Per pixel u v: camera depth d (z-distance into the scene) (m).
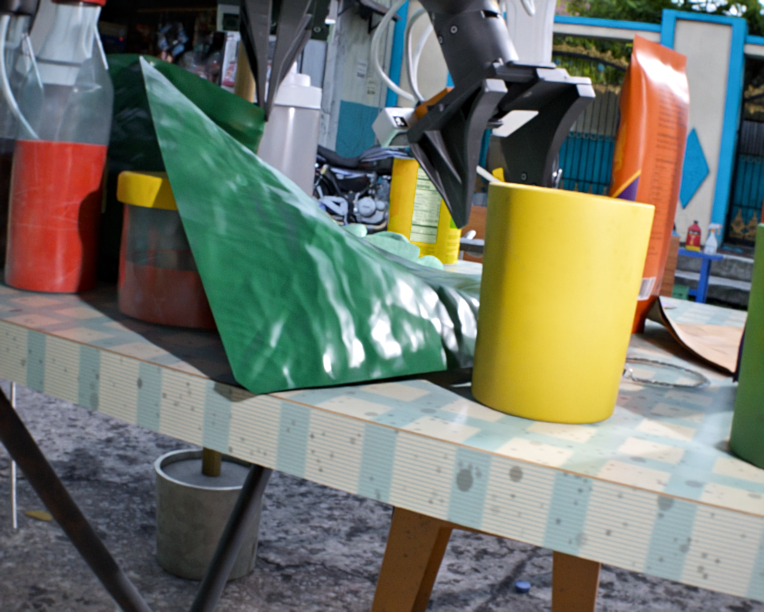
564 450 0.341
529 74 0.672
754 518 0.288
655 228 0.577
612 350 0.376
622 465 0.329
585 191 8.951
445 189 0.708
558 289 0.364
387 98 9.554
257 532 1.740
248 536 1.702
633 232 0.365
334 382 0.382
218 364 0.409
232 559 0.852
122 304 0.483
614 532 0.311
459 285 0.595
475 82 0.671
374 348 0.397
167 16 11.436
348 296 0.405
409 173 0.879
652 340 0.612
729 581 0.293
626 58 9.528
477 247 1.066
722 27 7.949
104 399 0.413
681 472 0.327
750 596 0.290
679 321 0.720
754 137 13.233
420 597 1.530
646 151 0.549
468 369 0.459
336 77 8.524
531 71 0.674
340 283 0.408
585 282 0.362
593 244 0.359
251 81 1.586
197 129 0.490
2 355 0.444
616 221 0.359
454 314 0.425
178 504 1.642
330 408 0.362
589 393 0.375
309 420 0.363
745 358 0.353
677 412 0.418
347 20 8.492
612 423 0.387
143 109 0.574
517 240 0.369
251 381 0.369
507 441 0.345
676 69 0.582
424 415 0.368
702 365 0.543
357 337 0.397
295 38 0.590
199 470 1.740
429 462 0.341
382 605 1.209
